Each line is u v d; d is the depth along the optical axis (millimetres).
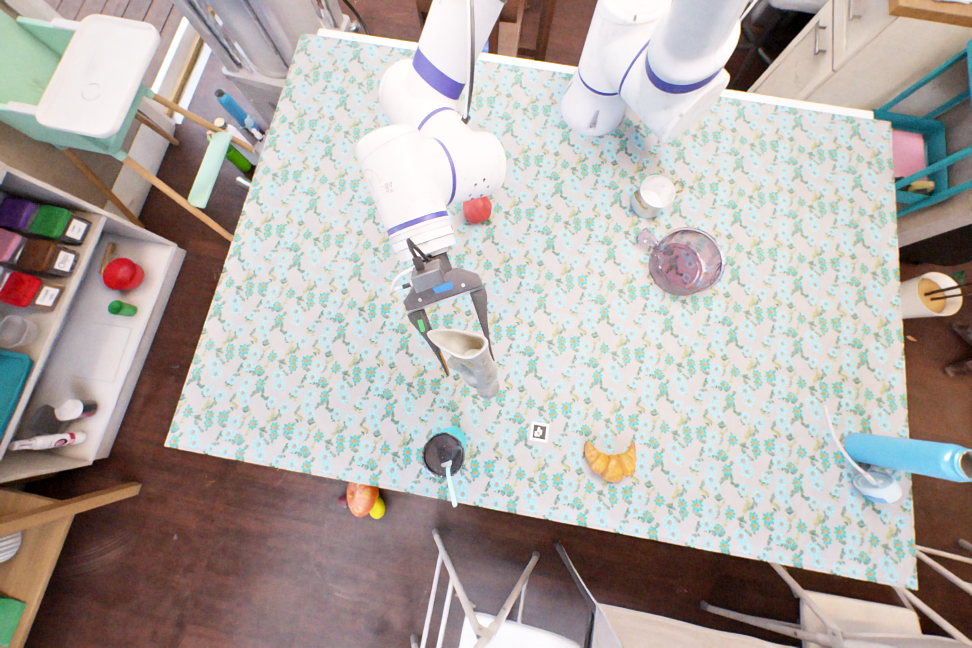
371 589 1415
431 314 839
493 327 833
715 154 923
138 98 1210
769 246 874
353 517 1466
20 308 1219
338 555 1438
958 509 1478
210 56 1905
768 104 953
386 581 1421
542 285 853
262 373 811
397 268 861
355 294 848
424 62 457
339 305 842
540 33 1608
